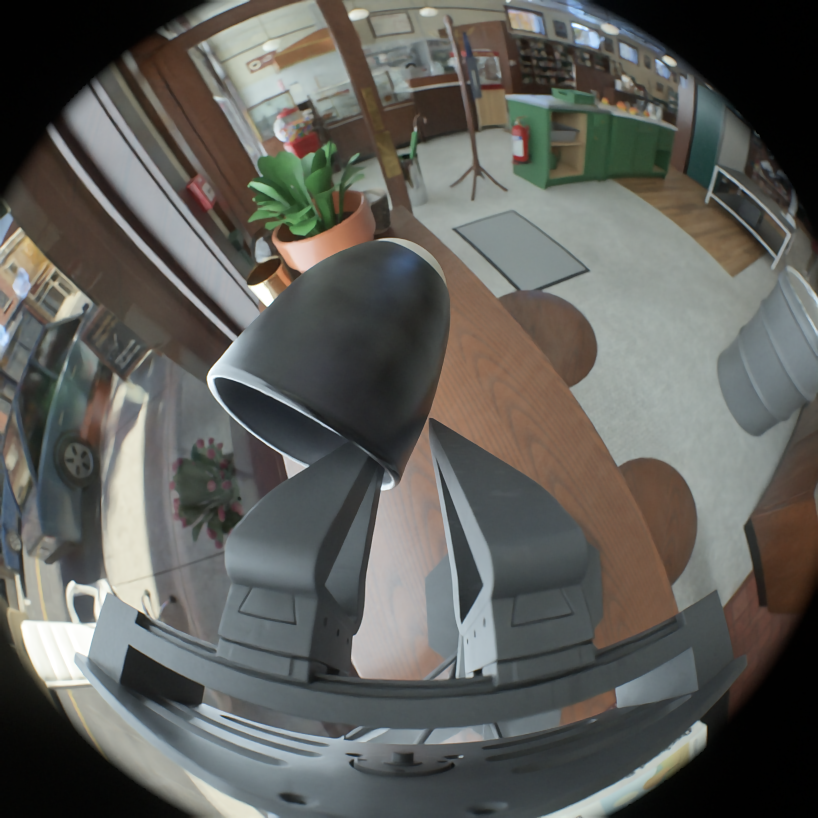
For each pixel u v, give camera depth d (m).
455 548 0.082
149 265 0.411
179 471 0.994
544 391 0.365
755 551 0.601
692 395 1.104
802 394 0.401
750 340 0.739
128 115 0.157
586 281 1.539
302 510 0.059
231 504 0.958
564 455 0.328
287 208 0.338
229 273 0.572
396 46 2.817
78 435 2.038
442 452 0.090
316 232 0.397
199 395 1.919
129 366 2.166
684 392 1.126
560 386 0.362
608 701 0.177
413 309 0.098
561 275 1.589
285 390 0.069
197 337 0.659
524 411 0.362
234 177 1.126
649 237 1.585
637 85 0.985
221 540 0.928
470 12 1.832
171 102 0.531
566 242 1.708
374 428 0.079
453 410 0.385
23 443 1.201
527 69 3.340
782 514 0.432
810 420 0.461
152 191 0.317
